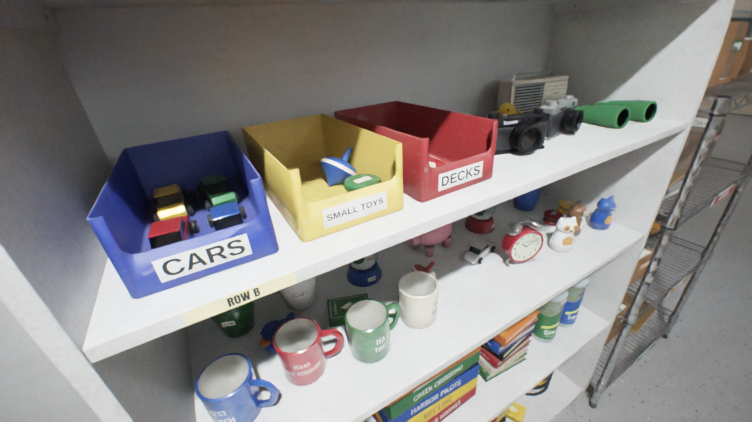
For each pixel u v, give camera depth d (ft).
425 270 2.551
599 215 3.067
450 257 2.899
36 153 1.010
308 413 1.744
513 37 2.957
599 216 3.068
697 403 4.279
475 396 2.956
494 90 3.090
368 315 2.129
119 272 0.996
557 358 3.241
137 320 0.973
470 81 2.897
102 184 1.542
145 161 1.659
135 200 1.471
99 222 0.917
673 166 2.690
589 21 2.893
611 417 4.212
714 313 5.585
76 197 1.197
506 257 2.845
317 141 2.095
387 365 1.975
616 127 2.427
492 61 2.938
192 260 1.090
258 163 1.662
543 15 3.042
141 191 1.646
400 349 2.073
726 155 12.009
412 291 2.357
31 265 0.797
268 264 1.187
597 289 3.603
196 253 1.088
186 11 1.715
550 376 4.070
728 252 7.017
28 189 0.897
